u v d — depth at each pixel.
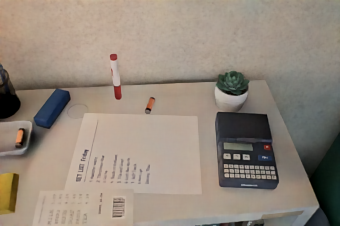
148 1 0.704
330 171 1.169
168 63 0.838
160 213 0.603
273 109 0.805
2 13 0.686
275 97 0.971
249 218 0.625
